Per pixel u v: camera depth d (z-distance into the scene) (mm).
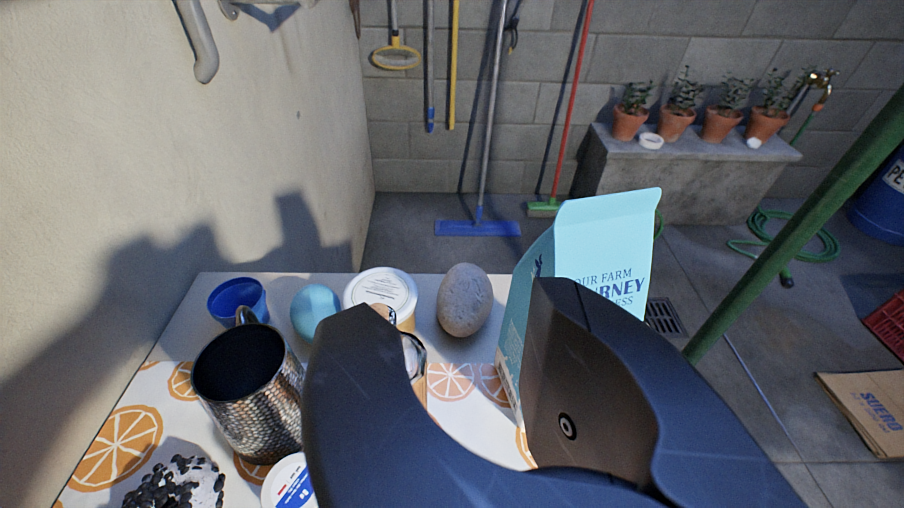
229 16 620
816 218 629
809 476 1181
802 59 1730
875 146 544
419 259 1804
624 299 293
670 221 2027
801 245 667
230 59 635
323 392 86
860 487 1163
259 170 745
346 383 88
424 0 1548
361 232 1784
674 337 1532
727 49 1694
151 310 463
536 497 64
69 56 358
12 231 311
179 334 472
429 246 1870
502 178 2137
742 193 1910
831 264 1863
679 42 1671
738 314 802
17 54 314
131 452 374
